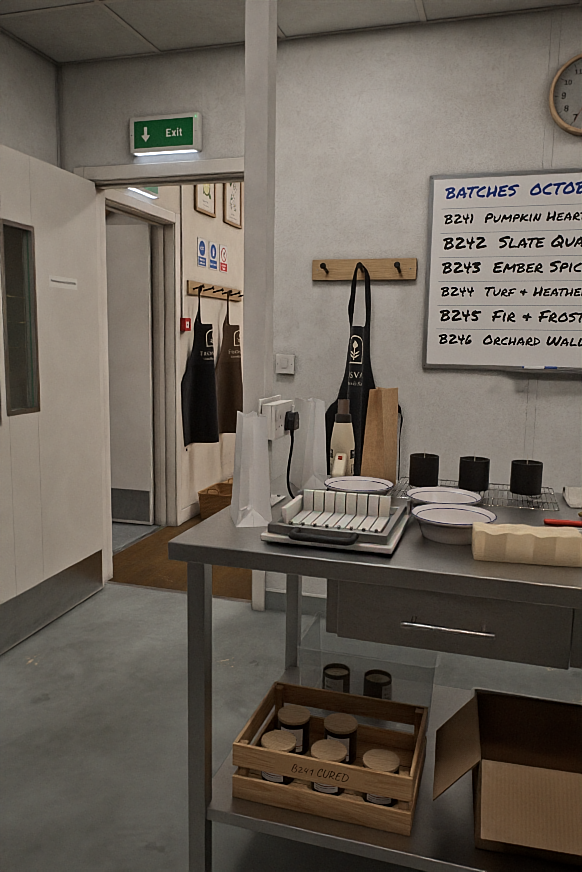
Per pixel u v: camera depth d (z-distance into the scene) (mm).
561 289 2772
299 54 2973
